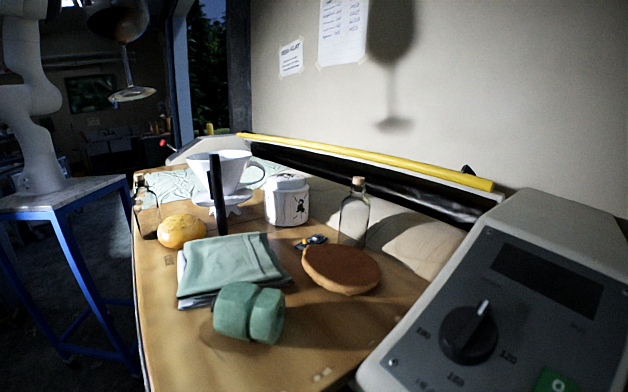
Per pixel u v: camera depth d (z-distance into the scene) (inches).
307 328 8.30
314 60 32.90
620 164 10.62
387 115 26.16
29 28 17.20
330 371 6.76
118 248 82.04
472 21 15.62
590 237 6.86
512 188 17.57
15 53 17.49
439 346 6.00
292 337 7.93
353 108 29.92
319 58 31.90
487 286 6.49
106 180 31.08
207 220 16.50
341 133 32.99
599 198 12.22
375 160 18.26
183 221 12.96
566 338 4.56
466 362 5.16
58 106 25.60
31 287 57.78
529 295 5.72
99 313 29.13
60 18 108.94
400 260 12.10
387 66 24.02
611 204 11.61
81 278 26.22
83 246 82.25
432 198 17.09
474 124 18.77
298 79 37.15
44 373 35.56
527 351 4.87
